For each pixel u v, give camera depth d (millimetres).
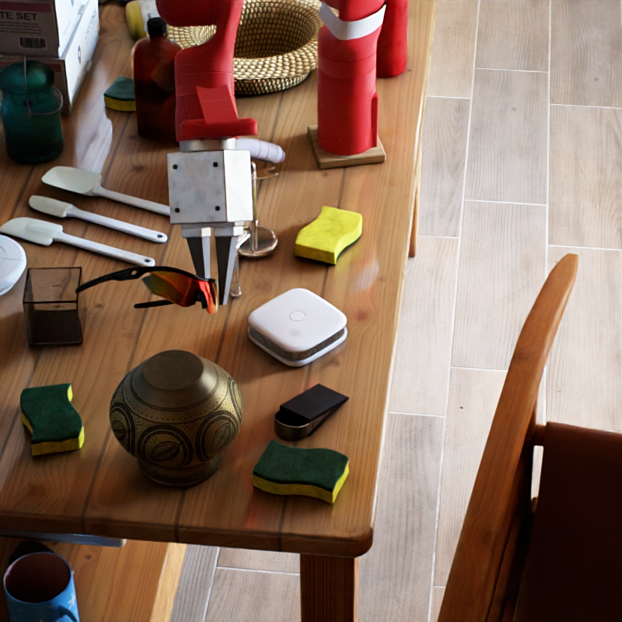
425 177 3974
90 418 2198
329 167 2648
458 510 3122
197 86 1948
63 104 2761
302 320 2299
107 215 2553
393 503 3137
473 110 4204
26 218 2536
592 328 3534
